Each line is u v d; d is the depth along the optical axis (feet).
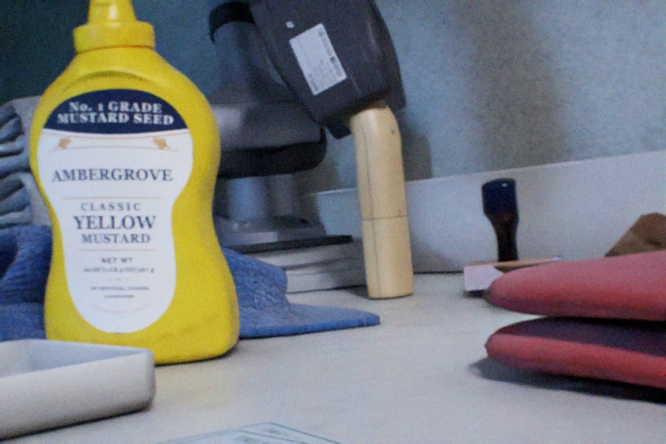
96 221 1.742
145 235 1.734
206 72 4.698
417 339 1.781
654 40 2.740
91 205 1.742
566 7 2.971
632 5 2.786
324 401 1.280
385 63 2.585
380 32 2.737
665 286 1.112
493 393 1.228
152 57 1.763
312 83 2.577
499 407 1.143
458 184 3.260
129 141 1.729
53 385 1.246
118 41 1.744
